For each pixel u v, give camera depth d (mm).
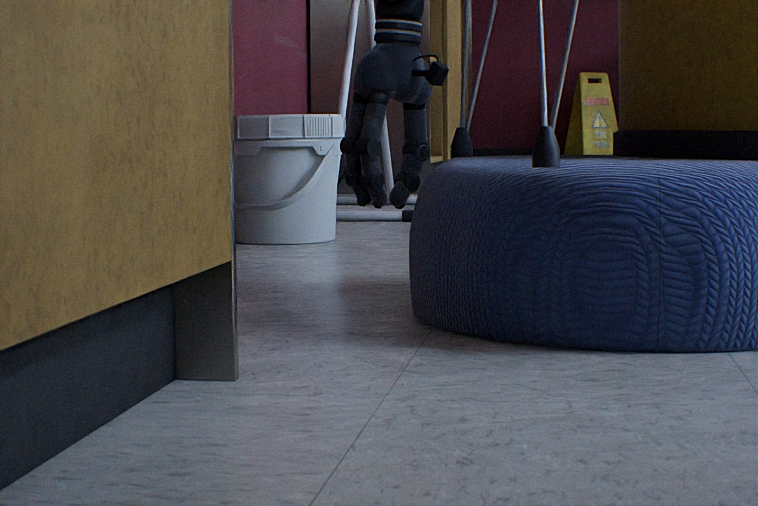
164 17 814
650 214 1112
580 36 8004
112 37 719
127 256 753
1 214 576
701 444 785
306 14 4049
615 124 7688
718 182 1117
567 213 1138
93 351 829
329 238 2308
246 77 3300
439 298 1264
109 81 716
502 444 798
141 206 777
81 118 675
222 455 774
